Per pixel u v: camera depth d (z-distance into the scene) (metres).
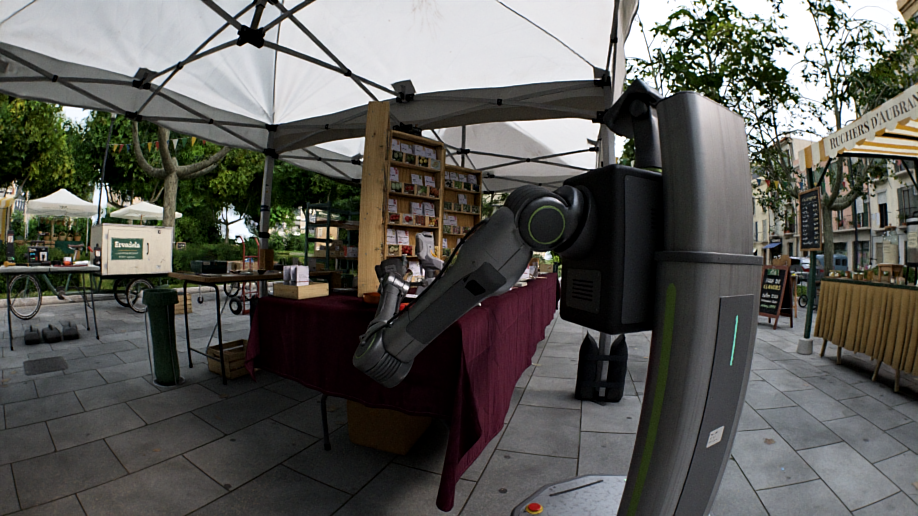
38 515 0.314
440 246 2.152
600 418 1.883
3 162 6.730
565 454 1.508
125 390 1.500
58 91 1.021
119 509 0.621
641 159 0.684
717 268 0.461
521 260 0.630
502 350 1.453
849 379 1.633
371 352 0.691
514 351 1.752
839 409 1.278
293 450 1.402
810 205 2.541
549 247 0.626
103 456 0.840
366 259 1.426
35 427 0.699
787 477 0.915
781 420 1.419
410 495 1.187
